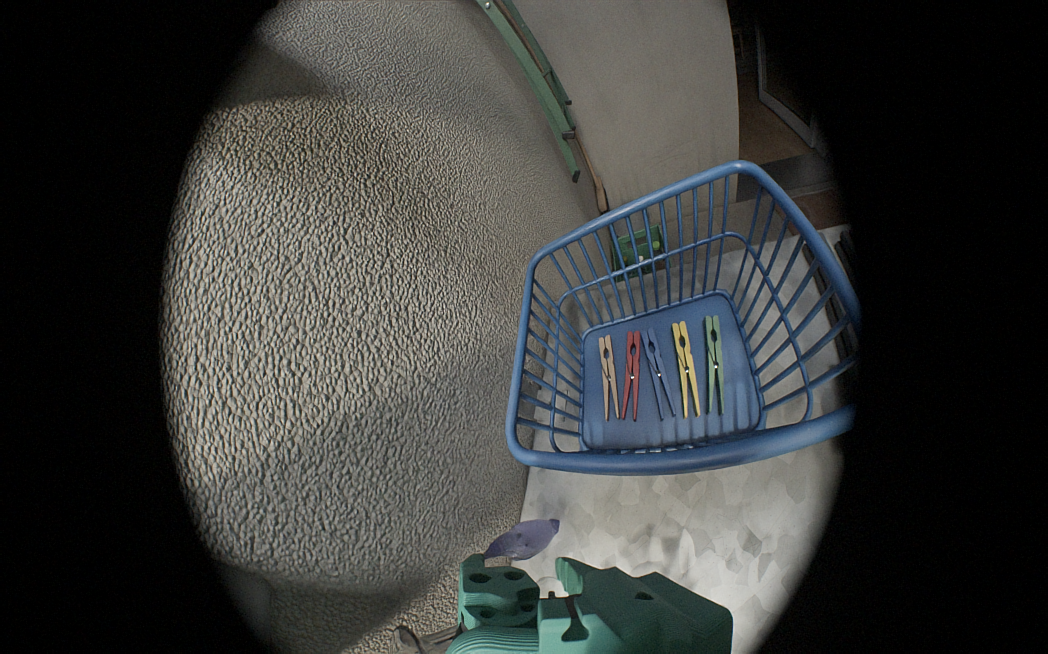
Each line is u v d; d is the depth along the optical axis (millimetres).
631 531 110
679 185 88
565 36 504
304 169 67
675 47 343
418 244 136
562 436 192
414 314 130
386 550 84
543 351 261
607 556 112
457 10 198
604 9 358
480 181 201
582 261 471
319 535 56
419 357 130
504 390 194
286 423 58
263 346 52
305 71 50
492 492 163
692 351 129
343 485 76
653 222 1091
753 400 76
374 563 75
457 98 182
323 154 76
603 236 866
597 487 146
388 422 106
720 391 95
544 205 331
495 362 189
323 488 66
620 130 767
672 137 659
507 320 210
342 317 91
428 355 135
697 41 267
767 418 65
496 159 231
